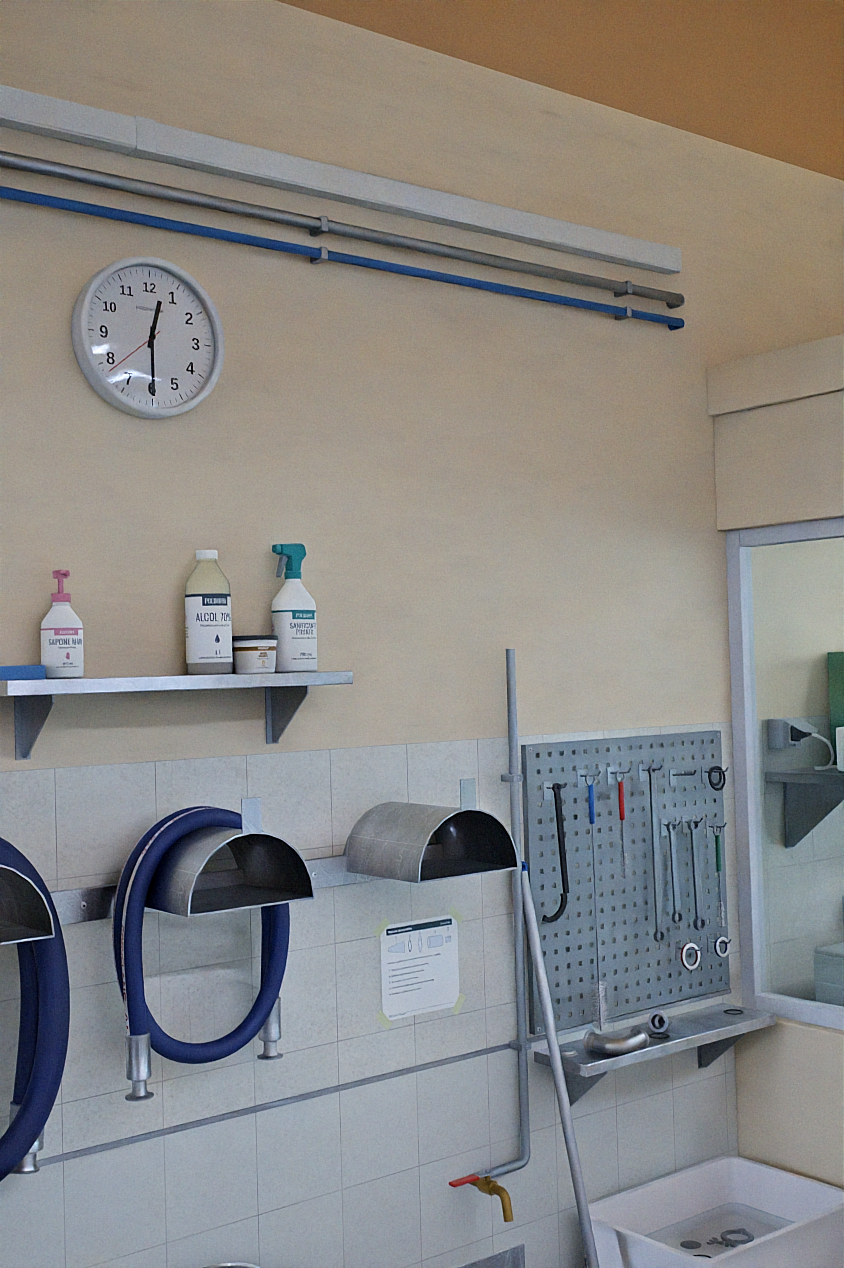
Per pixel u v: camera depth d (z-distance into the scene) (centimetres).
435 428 315.9
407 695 308.2
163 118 276.5
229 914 278.9
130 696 267.5
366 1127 297.1
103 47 269.1
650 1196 341.7
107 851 263.4
